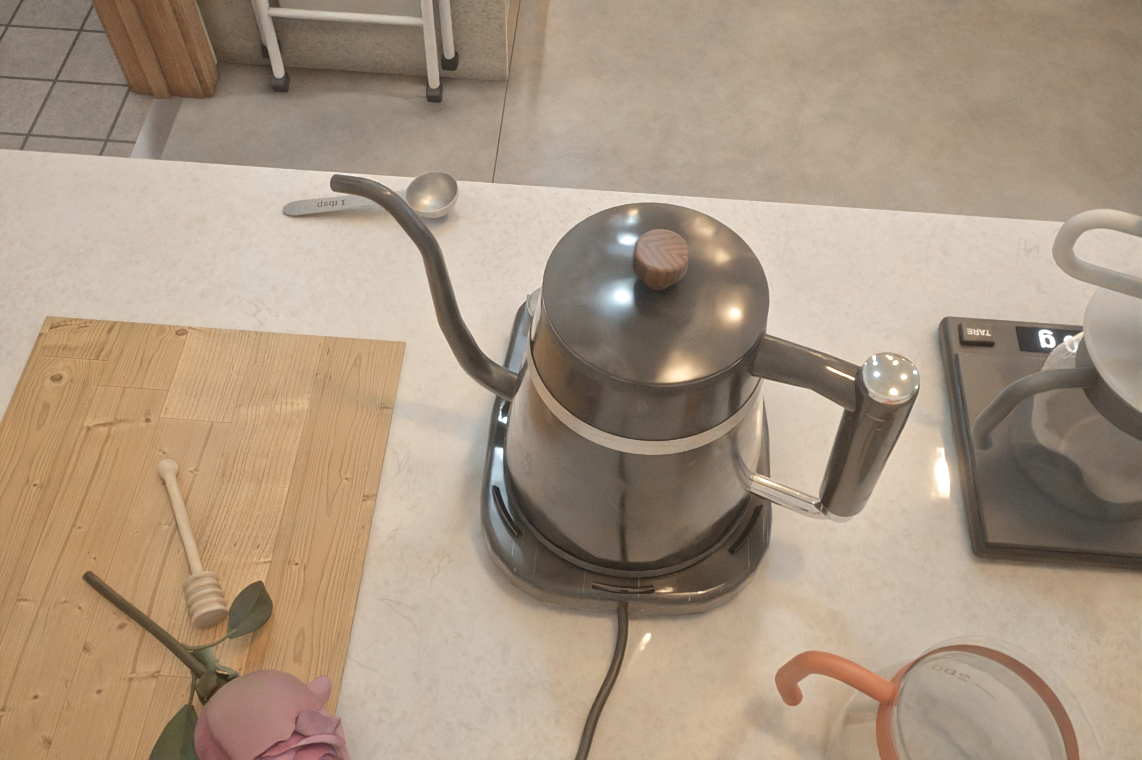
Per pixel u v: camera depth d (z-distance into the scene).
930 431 0.647
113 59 2.154
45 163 0.753
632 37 2.227
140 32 1.948
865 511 0.616
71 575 0.580
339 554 0.591
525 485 0.541
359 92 2.116
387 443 0.633
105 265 0.704
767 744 0.541
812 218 0.741
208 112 2.075
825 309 0.697
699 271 0.454
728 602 0.583
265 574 0.583
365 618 0.573
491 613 0.576
